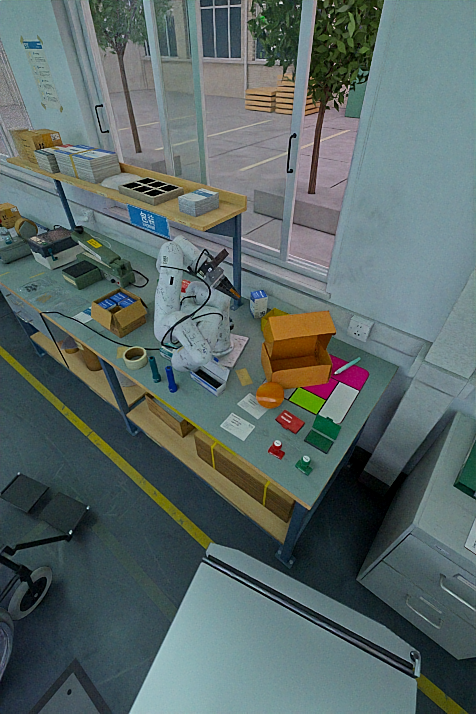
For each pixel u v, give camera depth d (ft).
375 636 2.501
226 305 4.157
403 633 4.554
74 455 6.535
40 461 6.447
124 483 6.116
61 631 4.596
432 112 2.966
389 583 4.375
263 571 2.810
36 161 6.024
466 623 3.736
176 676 2.362
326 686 2.320
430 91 2.898
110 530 5.534
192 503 5.845
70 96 5.893
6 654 4.105
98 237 7.625
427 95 2.925
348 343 5.012
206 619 2.592
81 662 4.366
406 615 4.594
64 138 6.706
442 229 3.416
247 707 2.250
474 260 3.389
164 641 2.499
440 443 4.268
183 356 3.525
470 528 3.318
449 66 2.742
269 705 2.256
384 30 2.869
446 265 3.578
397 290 4.075
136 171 5.487
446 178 3.163
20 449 6.639
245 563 2.854
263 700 2.273
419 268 3.770
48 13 5.154
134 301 5.053
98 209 7.374
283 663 2.406
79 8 5.145
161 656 2.439
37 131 5.914
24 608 4.542
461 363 3.670
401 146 3.248
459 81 2.753
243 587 2.740
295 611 2.644
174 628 2.554
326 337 4.146
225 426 3.894
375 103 3.107
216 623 2.573
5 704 4.095
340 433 3.819
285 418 3.912
